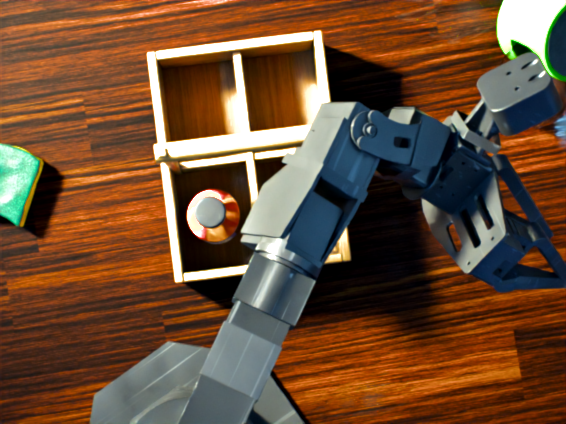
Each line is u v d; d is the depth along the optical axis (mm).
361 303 1399
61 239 1399
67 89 1405
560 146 1408
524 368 1398
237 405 967
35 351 1394
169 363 1385
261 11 1410
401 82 1409
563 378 1398
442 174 1041
